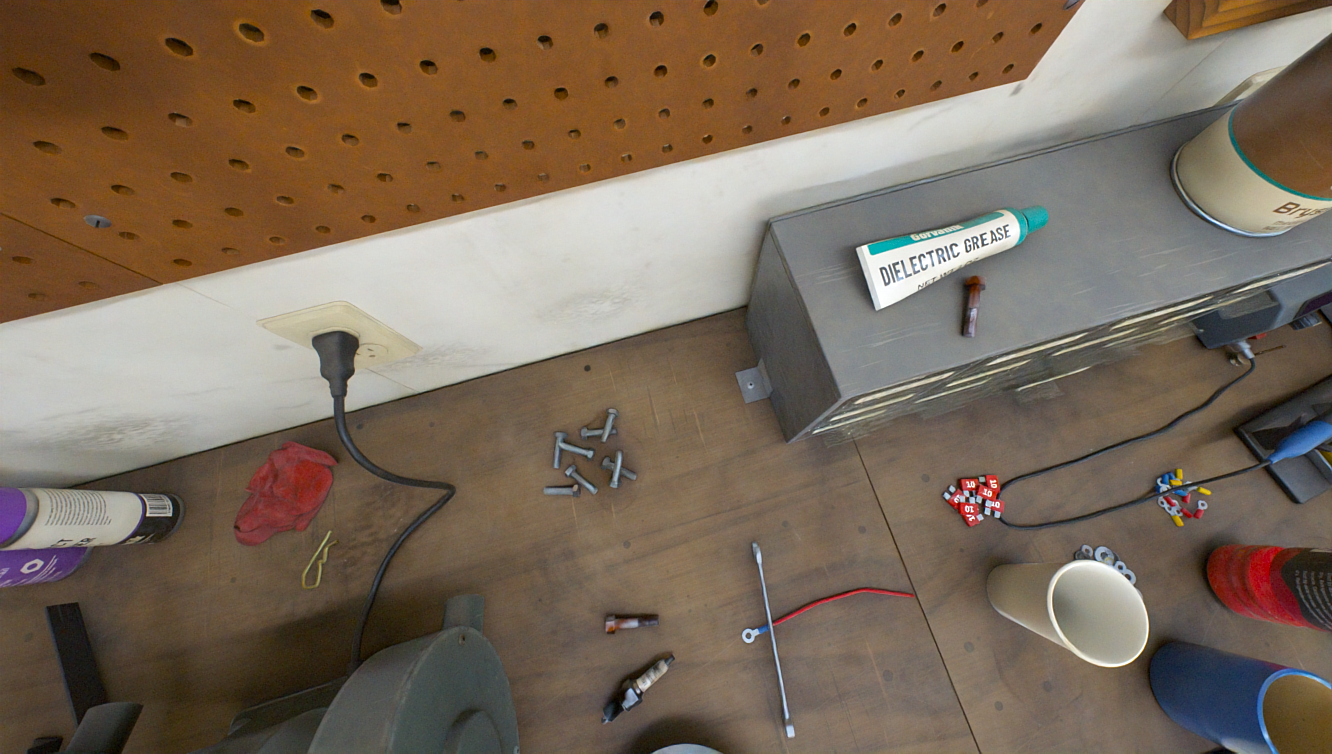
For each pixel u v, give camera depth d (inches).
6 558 17.18
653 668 17.65
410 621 18.70
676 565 19.30
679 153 11.22
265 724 15.87
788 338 16.13
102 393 15.19
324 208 9.81
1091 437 20.88
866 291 13.82
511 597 18.95
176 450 20.54
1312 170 12.15
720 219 15.94
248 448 20.93
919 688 17.87
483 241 13.59
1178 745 17.26
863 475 20.41
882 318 13.54
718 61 9.22
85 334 12.55
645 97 9.51
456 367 20.76
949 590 18.94
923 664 18.12
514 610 18.80
